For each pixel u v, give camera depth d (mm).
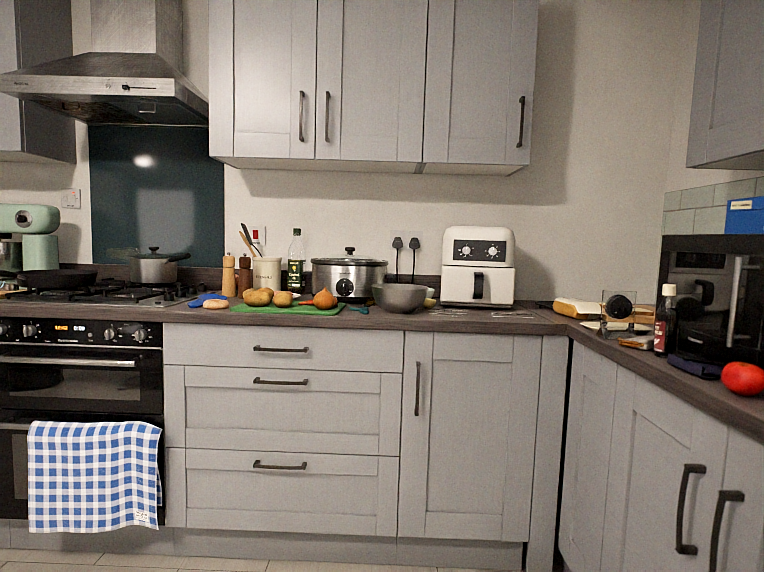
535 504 1617
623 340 1213
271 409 1614
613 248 2114
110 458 1549
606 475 1275
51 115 1959
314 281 1876
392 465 1614
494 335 1560
